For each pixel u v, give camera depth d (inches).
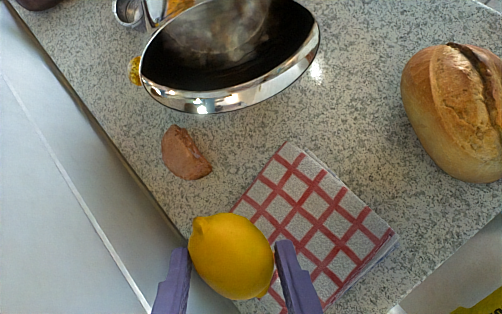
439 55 12.95
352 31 17.15
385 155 15.64
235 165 18.73
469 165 12.33
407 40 15.99
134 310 13.82
